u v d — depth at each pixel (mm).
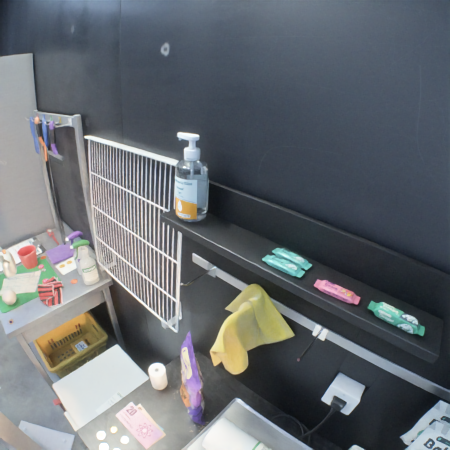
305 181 466
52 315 1071
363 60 328
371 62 322
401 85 309
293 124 441
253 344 616
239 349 547
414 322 330
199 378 656
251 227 561
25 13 1122
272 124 466
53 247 1471
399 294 398
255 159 518
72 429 1246
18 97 1205
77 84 894
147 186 794
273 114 458
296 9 354
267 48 414
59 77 991
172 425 678
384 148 359
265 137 486
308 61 381
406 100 313
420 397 417
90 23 715
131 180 844
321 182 447
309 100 407
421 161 330
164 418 695
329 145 414
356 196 415
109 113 803
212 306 758
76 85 902
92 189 1087
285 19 372
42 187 1528
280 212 501
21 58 1119
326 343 535
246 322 569
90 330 1655
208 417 710
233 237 541
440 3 225
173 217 599
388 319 352
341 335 503
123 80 699
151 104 656
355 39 322
